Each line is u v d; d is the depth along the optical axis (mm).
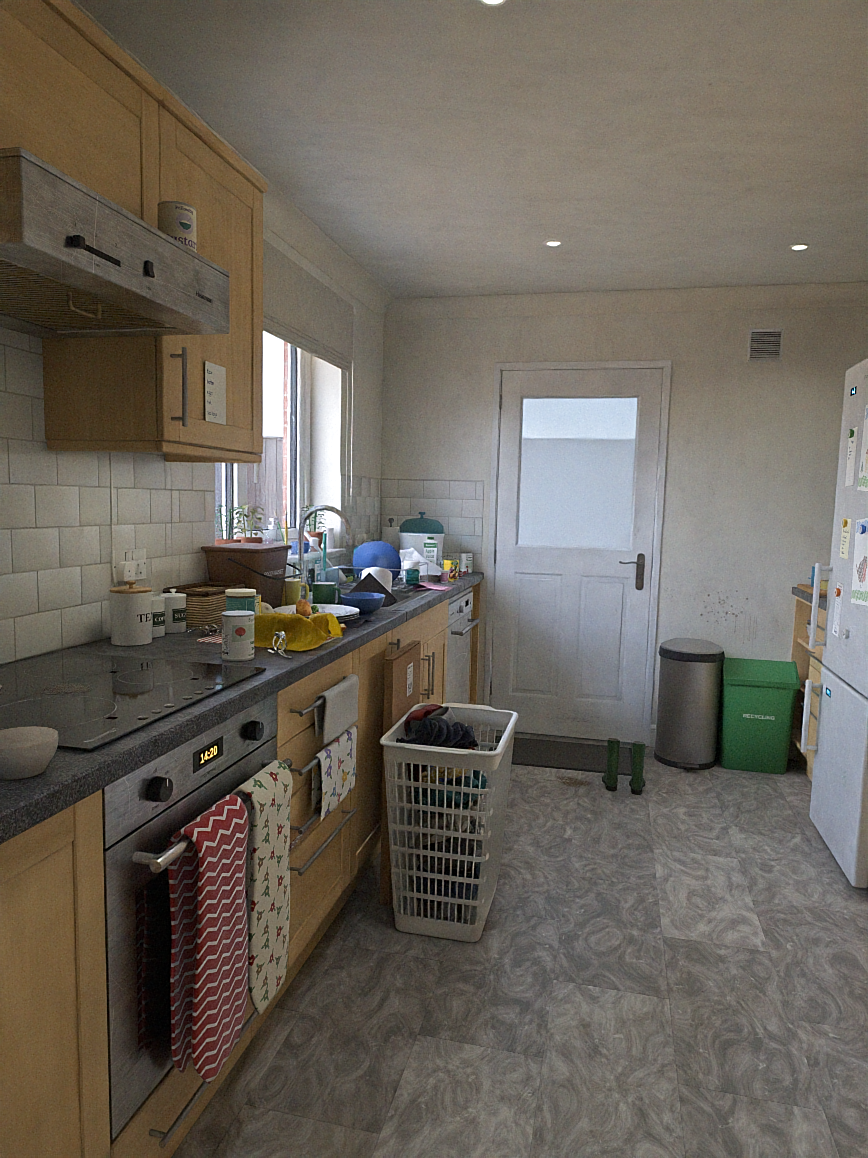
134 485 2127
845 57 1834
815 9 1661
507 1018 1924
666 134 2236
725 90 1992
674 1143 1559
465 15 1713
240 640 1789
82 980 1109
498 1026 1894
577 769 3741
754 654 3977
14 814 938
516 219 2937
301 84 2016
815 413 3796
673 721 3799
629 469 4043
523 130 2234
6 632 1702
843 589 2821
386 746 2196
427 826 2314
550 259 3406
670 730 3814
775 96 2015
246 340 2078
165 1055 1336
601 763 3828
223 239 1935
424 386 4234
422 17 1724
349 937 2261
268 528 3086
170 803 1312
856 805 2555
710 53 1832
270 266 2767
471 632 4074
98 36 1424
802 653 3904
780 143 2273
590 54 1849
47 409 1778
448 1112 1623
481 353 4144
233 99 2102
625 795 3426
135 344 1709
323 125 2235
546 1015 1939
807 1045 1855
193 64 1936
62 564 1864
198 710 1379
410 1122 1595
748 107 2074
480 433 4189
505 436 4159
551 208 2818
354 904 2446
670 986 2070
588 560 4124
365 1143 1540
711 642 3847
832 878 2702
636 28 1743
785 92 1994
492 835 2242
